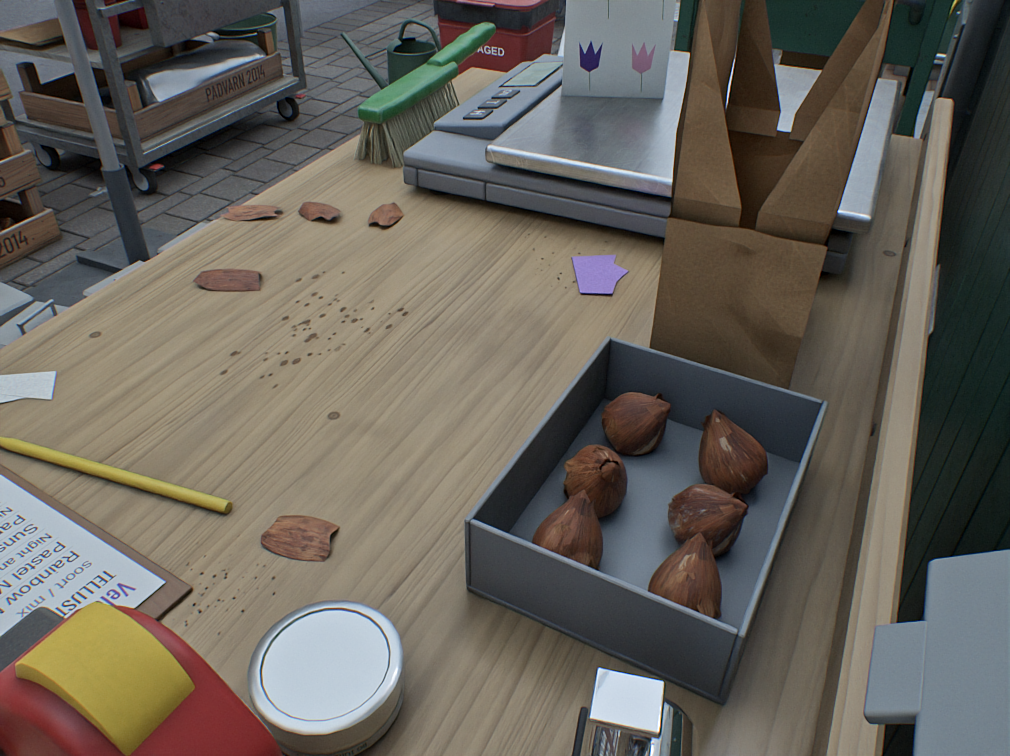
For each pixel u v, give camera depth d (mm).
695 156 435
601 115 764
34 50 2524
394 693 339
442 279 645
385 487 463
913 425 442
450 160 733
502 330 590
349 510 449
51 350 564
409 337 581
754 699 362
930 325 1750
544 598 380
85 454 482
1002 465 863
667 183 653
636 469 471
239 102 2955
